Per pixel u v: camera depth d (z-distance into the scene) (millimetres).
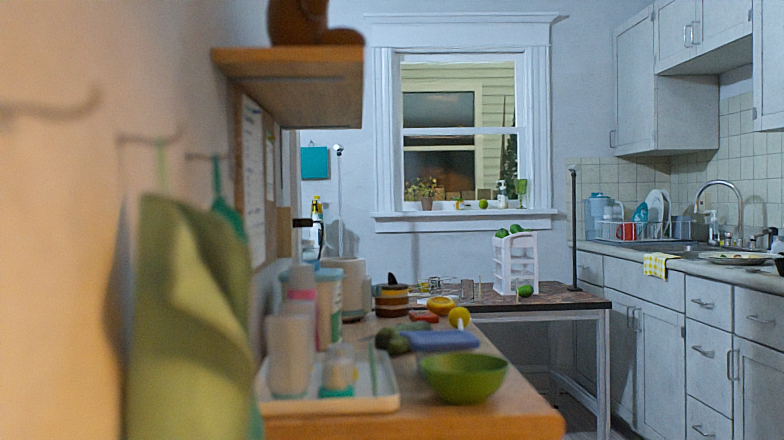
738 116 3428
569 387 3539
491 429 929
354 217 4109
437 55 4201
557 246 4172
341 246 3583
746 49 2988
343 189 4101
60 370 437
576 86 4151
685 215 4006
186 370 541
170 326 543
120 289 550
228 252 539
